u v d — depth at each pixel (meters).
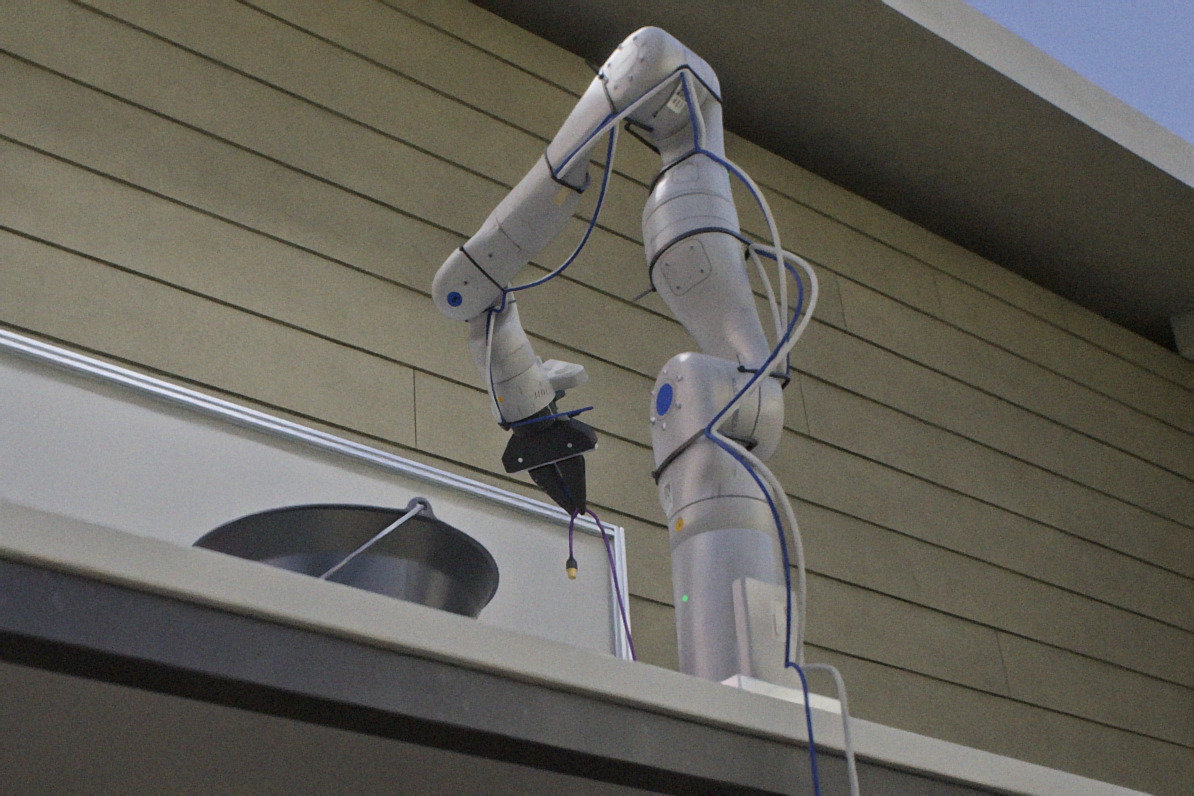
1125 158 2.949
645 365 2.492
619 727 0.952
